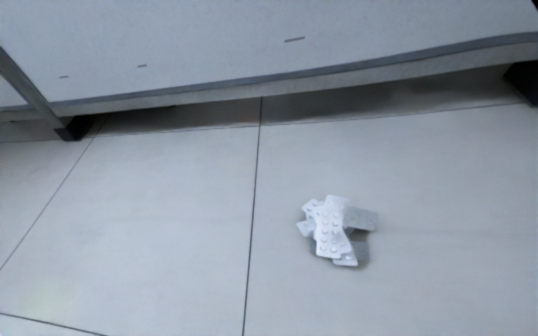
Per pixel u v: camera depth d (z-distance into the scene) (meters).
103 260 0.494
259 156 0.574
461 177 0.427
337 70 0.476
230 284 0.405
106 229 0.544
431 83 0.587
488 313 0.313
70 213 0.605
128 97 0.625
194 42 0.483
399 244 0.382
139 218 0.541
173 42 0.491
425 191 0.426
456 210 0.395
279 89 0.530
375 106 0.586
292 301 0.367
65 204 0.631
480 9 0.381
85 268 0.492
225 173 0.565
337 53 0.454
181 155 0.643
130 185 0.617
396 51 0.438
